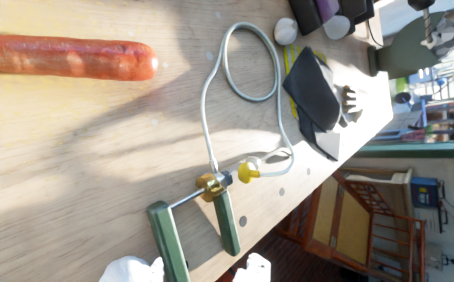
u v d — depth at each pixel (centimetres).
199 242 25.8
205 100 27.6
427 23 34.9
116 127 20.2
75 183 17.8
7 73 15.5
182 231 24.3
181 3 25.9
